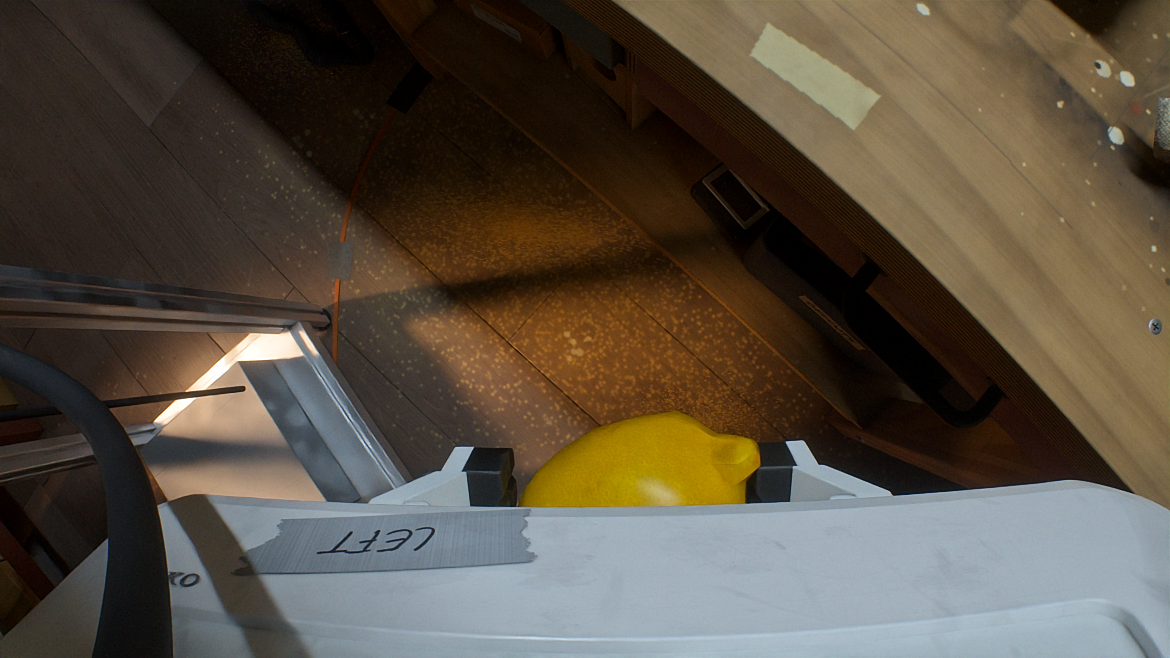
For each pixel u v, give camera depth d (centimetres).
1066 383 22.3
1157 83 22.1
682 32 23.3
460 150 113.2
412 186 113.6
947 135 22.7
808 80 23.0
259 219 115.2
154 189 116.8
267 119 115.5
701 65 23.2
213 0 116.9
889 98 22.8
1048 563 8.8
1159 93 22.1
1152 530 8.9
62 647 7.6
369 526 11.1
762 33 23.1
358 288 113.9
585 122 93.3
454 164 113.2
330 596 9.2
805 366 91.1
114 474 7.7
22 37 119.9
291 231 114.8
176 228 116.3
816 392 109.2
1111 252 22.2
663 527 11.0
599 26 26.7
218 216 115.8
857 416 90.6
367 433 99.3
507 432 112.0
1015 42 22.5
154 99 117.2
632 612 8.9
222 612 8.7
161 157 116.8
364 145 114.2
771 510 11.3
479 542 10.6
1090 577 8.3
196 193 116.2
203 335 115.6
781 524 10.8
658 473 14.5
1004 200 22.5
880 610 8.4
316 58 111.9
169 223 116.4
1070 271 22.3
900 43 22.8
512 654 8.4
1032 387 22.9
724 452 14.9
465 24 94.5
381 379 113.4
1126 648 7.2
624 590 9.4
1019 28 22.5
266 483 88.7
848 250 35.4
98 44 118.5
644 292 111.1
